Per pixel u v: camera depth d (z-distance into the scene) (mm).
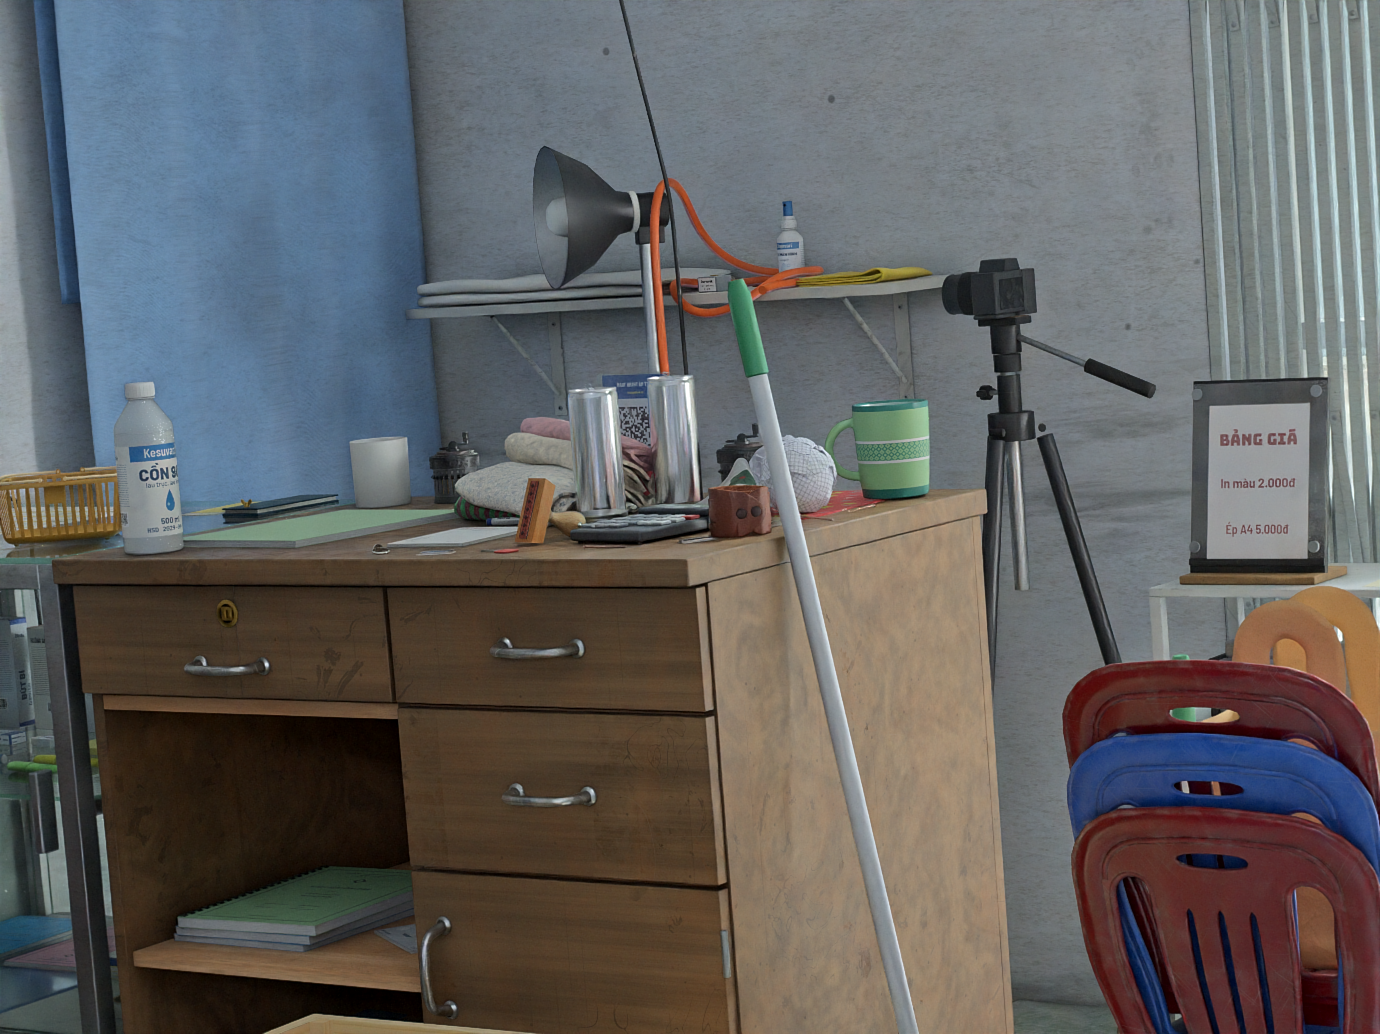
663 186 5039
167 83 5058
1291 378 4583
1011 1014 4044
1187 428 4926
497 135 5560
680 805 3545
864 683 3769
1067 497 4913
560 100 5480
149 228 5028
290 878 4271
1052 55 4973
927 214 5125
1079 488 5038
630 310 5454
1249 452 4612
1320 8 4729
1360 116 4713
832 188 5213
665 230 5397
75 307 5023
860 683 3762
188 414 5089
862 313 5211
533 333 5569
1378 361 4744
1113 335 4975
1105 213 4957
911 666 3854
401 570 3695
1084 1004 5144
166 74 5056
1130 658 5026
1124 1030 3425
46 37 4904
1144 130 4905
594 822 3612
